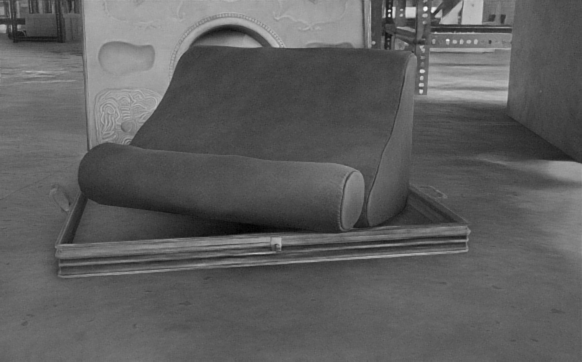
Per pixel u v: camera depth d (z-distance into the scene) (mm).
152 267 596
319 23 929
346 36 938
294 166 590
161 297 543
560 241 679
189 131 726
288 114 712
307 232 614
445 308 524
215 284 569
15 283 571
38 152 1109
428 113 1554
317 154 653
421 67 1895
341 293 551
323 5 933
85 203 802
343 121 686
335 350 458
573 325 496
